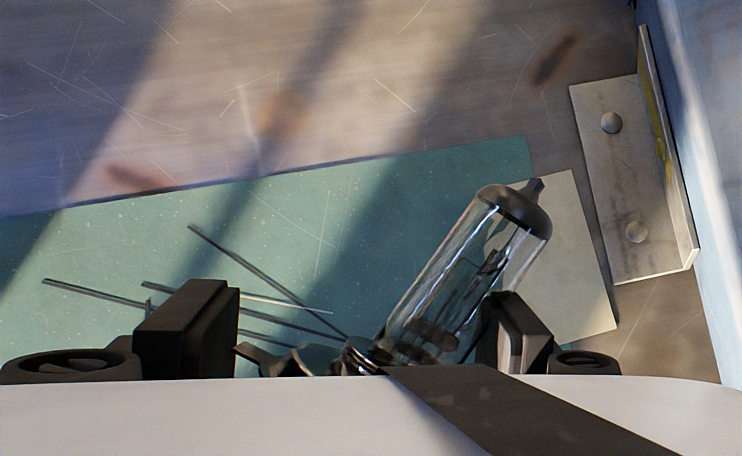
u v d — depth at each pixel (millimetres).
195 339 111
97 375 95
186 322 112
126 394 71
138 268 262
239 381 79
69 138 268
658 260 273
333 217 269
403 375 81
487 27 287
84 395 70
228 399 70
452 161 276
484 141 278
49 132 267
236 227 266
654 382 95
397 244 269
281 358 148
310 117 275
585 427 58
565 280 272
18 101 268
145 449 56
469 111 280
